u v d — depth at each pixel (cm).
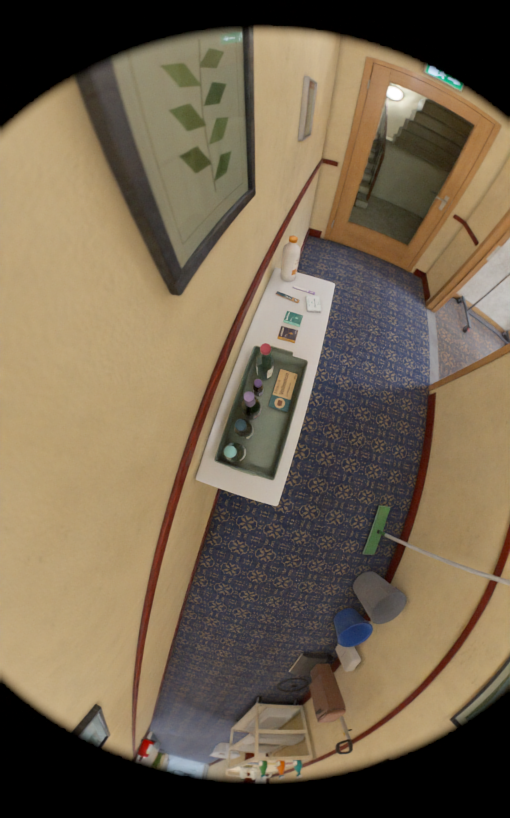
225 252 39.7
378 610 97.7
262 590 126.0
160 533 49.4
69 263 11.3
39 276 9.1
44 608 10.1
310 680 95.0
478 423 95.7
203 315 42.0
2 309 7.1
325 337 170.8
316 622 117.1
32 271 8.3
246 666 103.0
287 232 94.1
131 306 21.5
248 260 55.6
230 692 89.3
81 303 14.5
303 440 152.2
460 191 74.3
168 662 97.9
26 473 11.9
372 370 164.5
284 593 125.2
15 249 5.9
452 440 117.5
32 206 5.1
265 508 141.4
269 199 49.5
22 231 5.6
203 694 86.0
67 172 5.6
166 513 50.7
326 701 50.4
